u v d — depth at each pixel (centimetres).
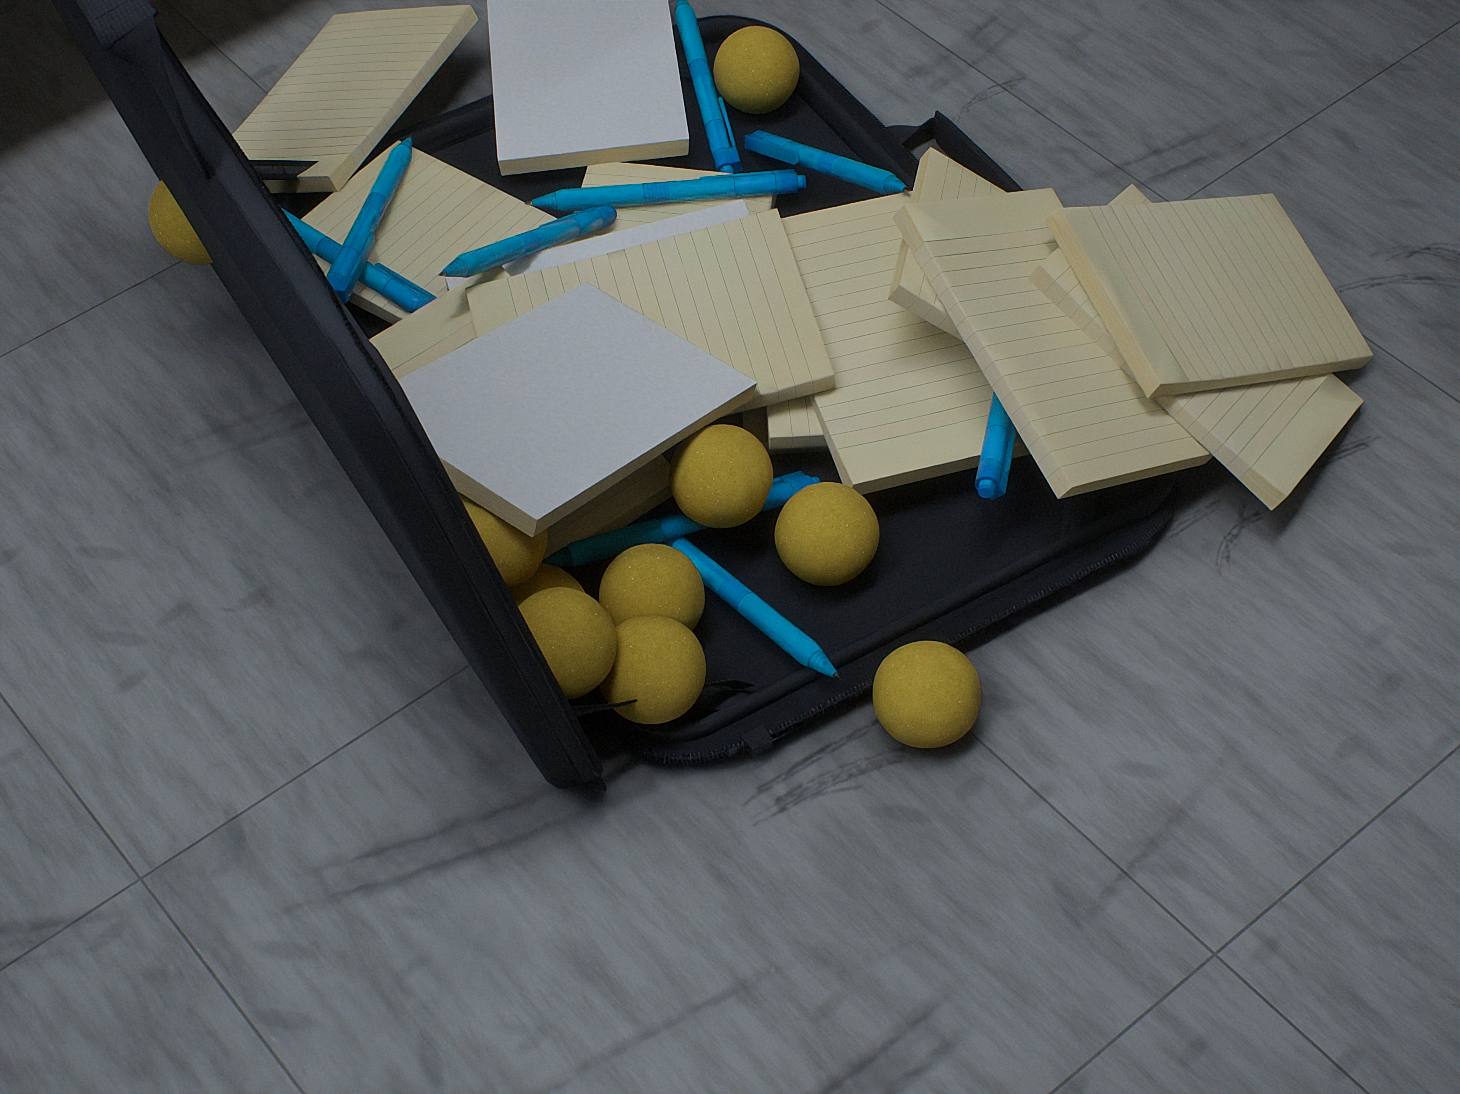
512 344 94.0
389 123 112.3
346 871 88.5
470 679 94.4
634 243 104.0
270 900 87.8
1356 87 117.5
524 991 84.9
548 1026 84.0
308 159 111.2
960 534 97.4
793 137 114.5
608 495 95.2
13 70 121.5
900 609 94.8
